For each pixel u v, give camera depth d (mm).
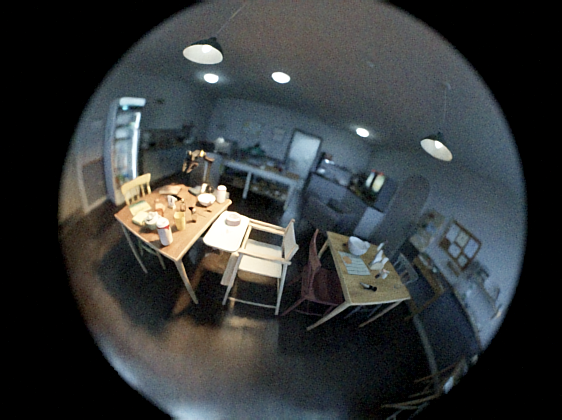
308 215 2394
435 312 880
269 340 821
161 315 546
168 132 2087
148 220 484
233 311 952
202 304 868
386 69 555
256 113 3634
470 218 772
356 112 2041
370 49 390
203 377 303
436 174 1558
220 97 3085
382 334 1003
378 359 685
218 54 341
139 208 562
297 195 4447
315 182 4246
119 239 704
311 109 2932
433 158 1598
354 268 940
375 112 1642
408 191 2320
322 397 350
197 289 965
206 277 1125
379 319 1223
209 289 1031
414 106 834
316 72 1168
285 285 1433
